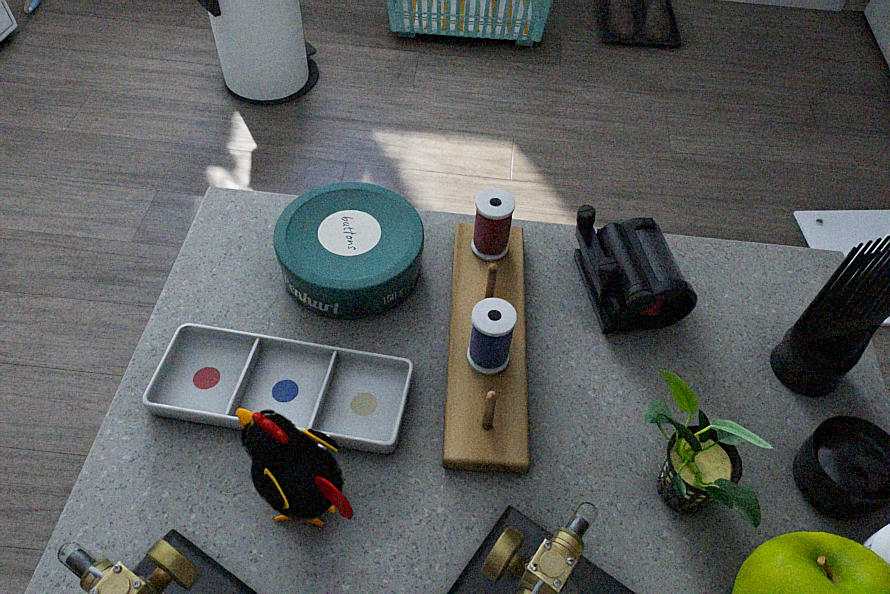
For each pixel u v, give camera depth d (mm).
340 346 586
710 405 570
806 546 422
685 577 486
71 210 1899
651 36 2518
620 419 558
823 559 405
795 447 551
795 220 2021
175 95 2216
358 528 495
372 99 2260
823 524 515
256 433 439
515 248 642
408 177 2050
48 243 1826
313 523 494
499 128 2206
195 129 2124
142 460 517
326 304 587
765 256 673
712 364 595
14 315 1686
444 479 520
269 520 495
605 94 2339
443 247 660
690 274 655
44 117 2120
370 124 2185
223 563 476
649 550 496
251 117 2173
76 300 1722
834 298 496
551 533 500
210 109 2184
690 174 2118
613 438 547
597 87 2360
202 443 528
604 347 599
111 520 490
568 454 537
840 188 2113
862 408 576
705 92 2371
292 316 602
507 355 552
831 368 556
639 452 541
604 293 589
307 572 475
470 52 2445
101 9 2478
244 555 480
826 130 2279
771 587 407
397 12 2501
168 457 520
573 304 626
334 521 497
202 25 2454
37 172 1979
